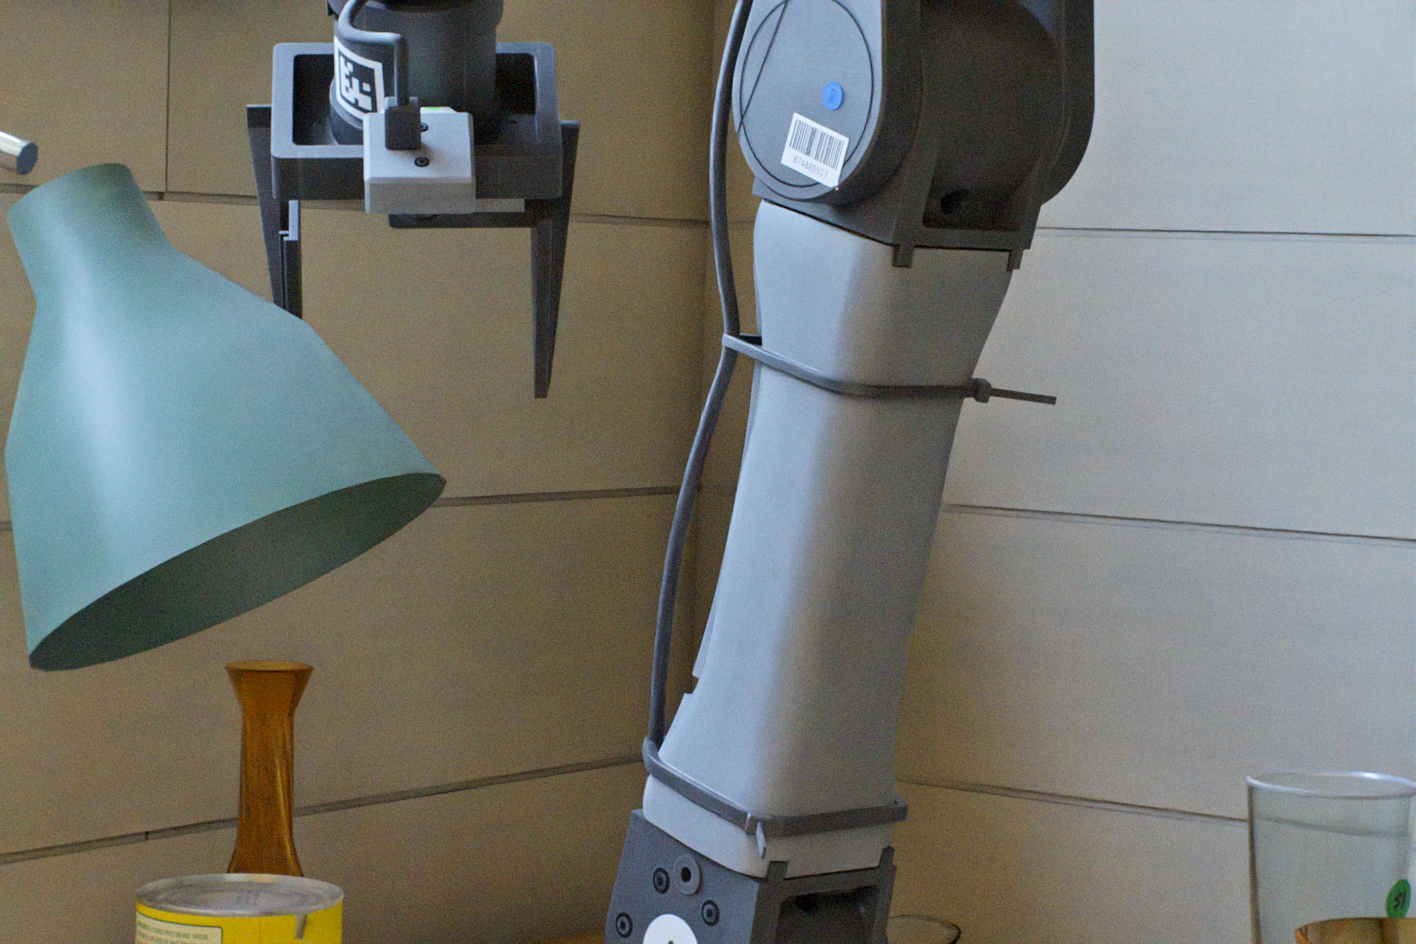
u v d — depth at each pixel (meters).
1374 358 1.552
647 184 1.729
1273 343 1.582
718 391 0.985
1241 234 1.592
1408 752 1.550
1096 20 1.632
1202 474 1.607
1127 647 1.634
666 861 1.006
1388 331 1.548
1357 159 1.554
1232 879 1.605
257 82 1.494
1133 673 1.633
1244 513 1.594
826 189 0.926
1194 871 1.617
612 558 1.726
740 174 1.760
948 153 0.933
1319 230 1.566
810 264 0.949
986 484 1.678
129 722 1.456
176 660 1.477
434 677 1.619
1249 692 1.596
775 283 0.962
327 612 1.554
